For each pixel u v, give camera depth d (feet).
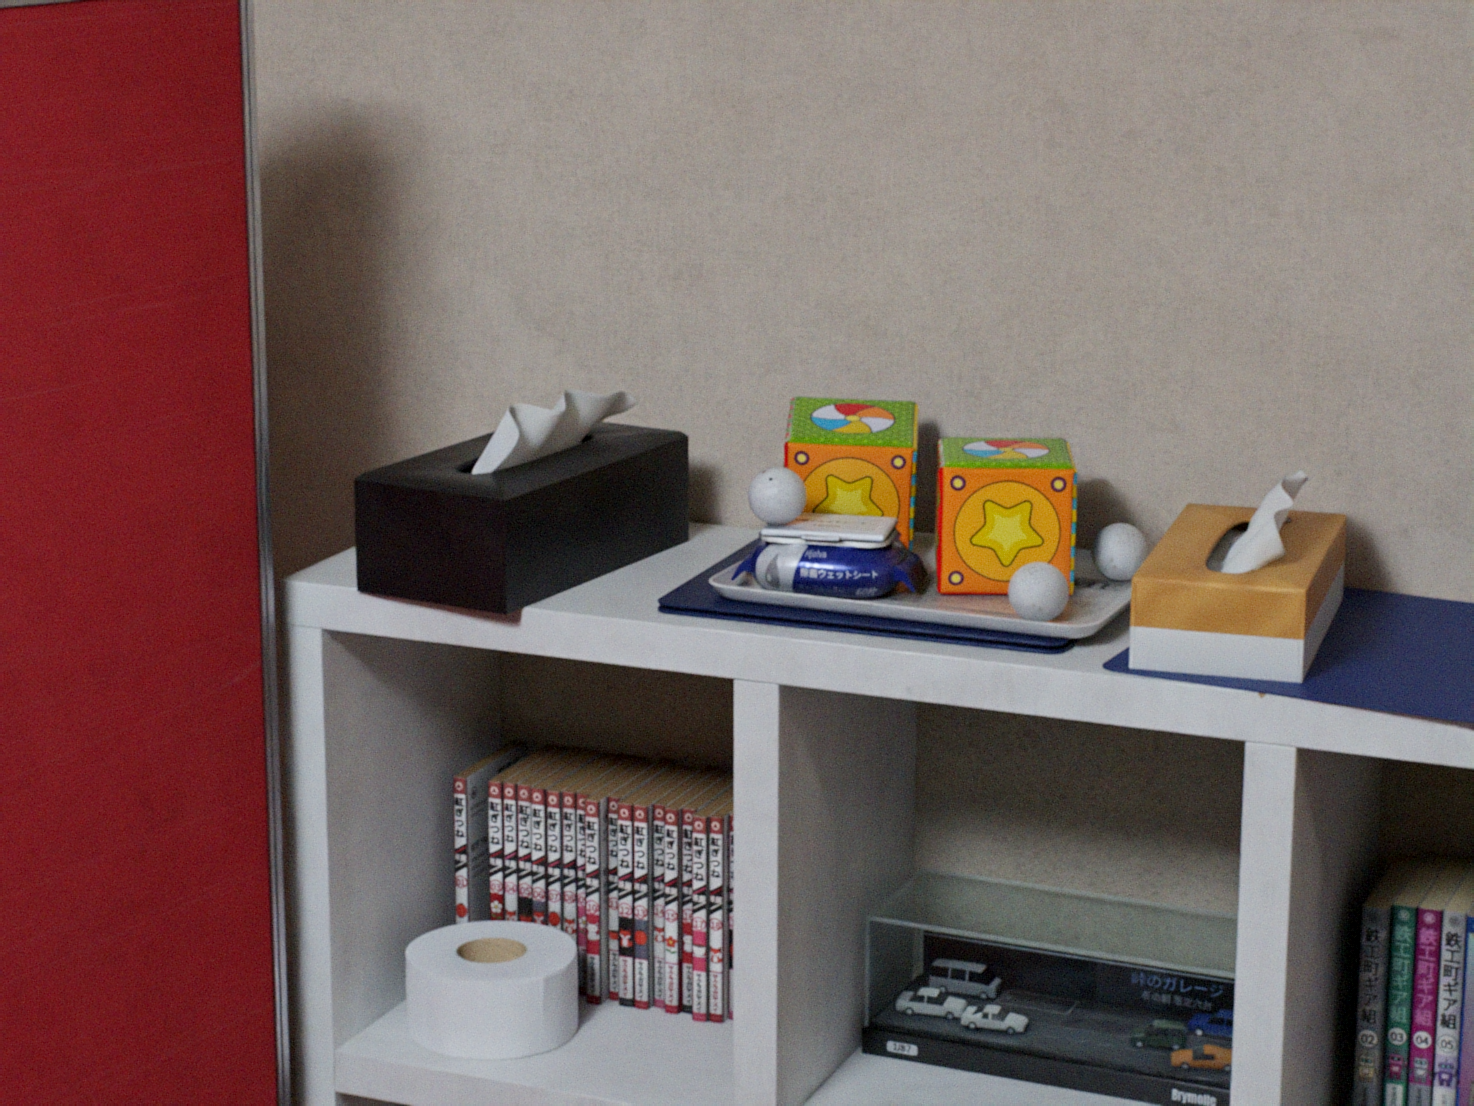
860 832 8.237
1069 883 8.494
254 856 8.038
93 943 7.577
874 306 8.395
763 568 7.765
